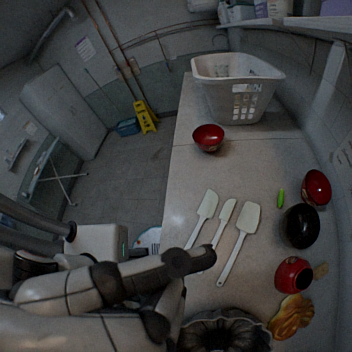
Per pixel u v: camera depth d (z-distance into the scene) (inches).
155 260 2.96
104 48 43.29
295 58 10.16
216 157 18.13
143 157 74.92
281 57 13.72
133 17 29.48
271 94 13.55
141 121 79.10
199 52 48.67
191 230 14.08
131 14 27.61
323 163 11.65
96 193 71.70
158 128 85.81
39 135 53.76
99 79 61.52
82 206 69.98
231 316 6.07
